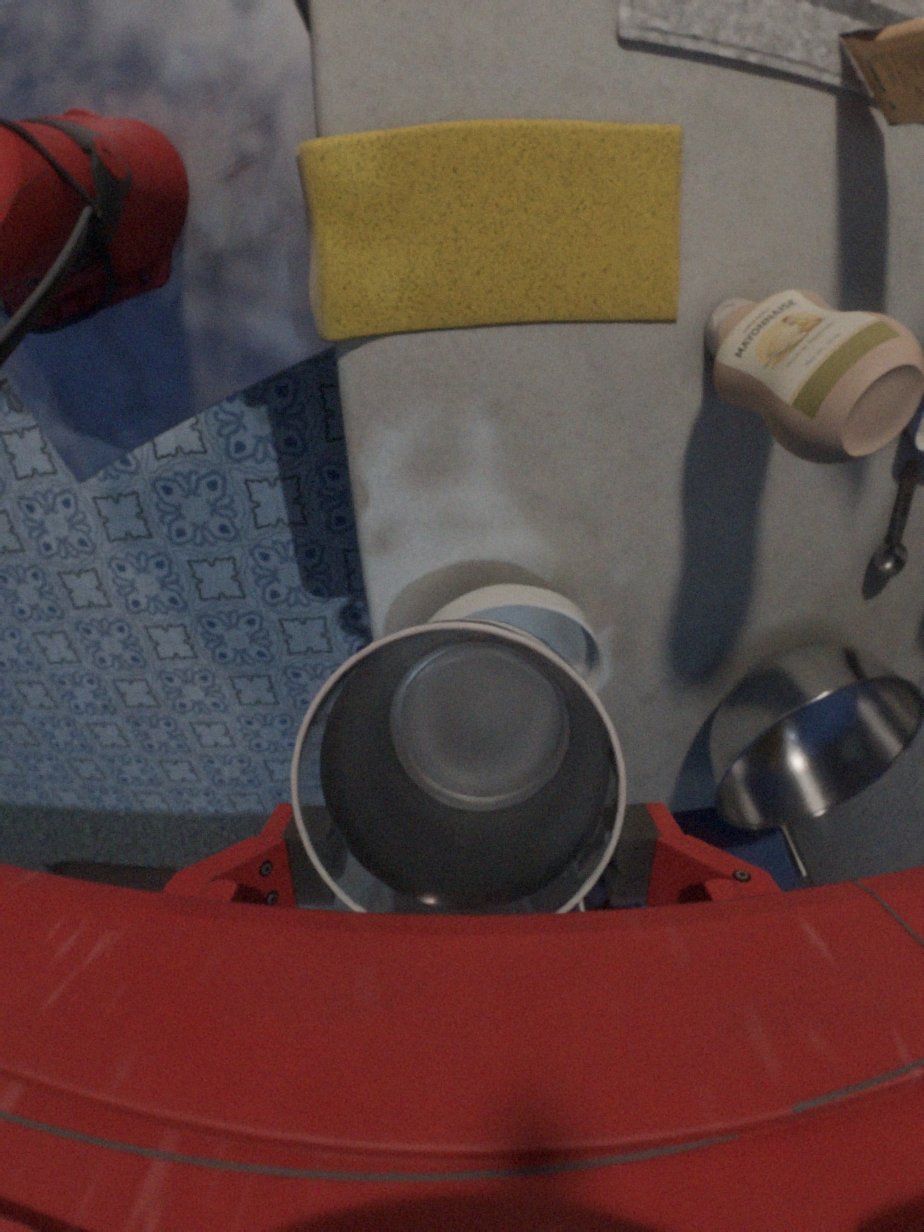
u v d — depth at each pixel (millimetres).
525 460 442
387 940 71
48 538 1239
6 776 1860
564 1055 53
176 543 1287
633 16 237
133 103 331
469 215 322
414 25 242
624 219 325
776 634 583
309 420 1131
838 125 274
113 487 1176
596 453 441
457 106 278
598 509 474
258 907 78
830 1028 51
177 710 1655
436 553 492
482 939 72
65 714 1645
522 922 76
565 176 306
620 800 97
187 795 1949
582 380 402
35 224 232
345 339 366
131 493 1192
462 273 346
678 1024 55
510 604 436
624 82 268
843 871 841
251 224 415
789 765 662
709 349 382
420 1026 57
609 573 517
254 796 1963
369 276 342
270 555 1332
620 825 96
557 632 535
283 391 1086
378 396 401
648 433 431
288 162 385
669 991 60
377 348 378
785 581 536
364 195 307
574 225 328
